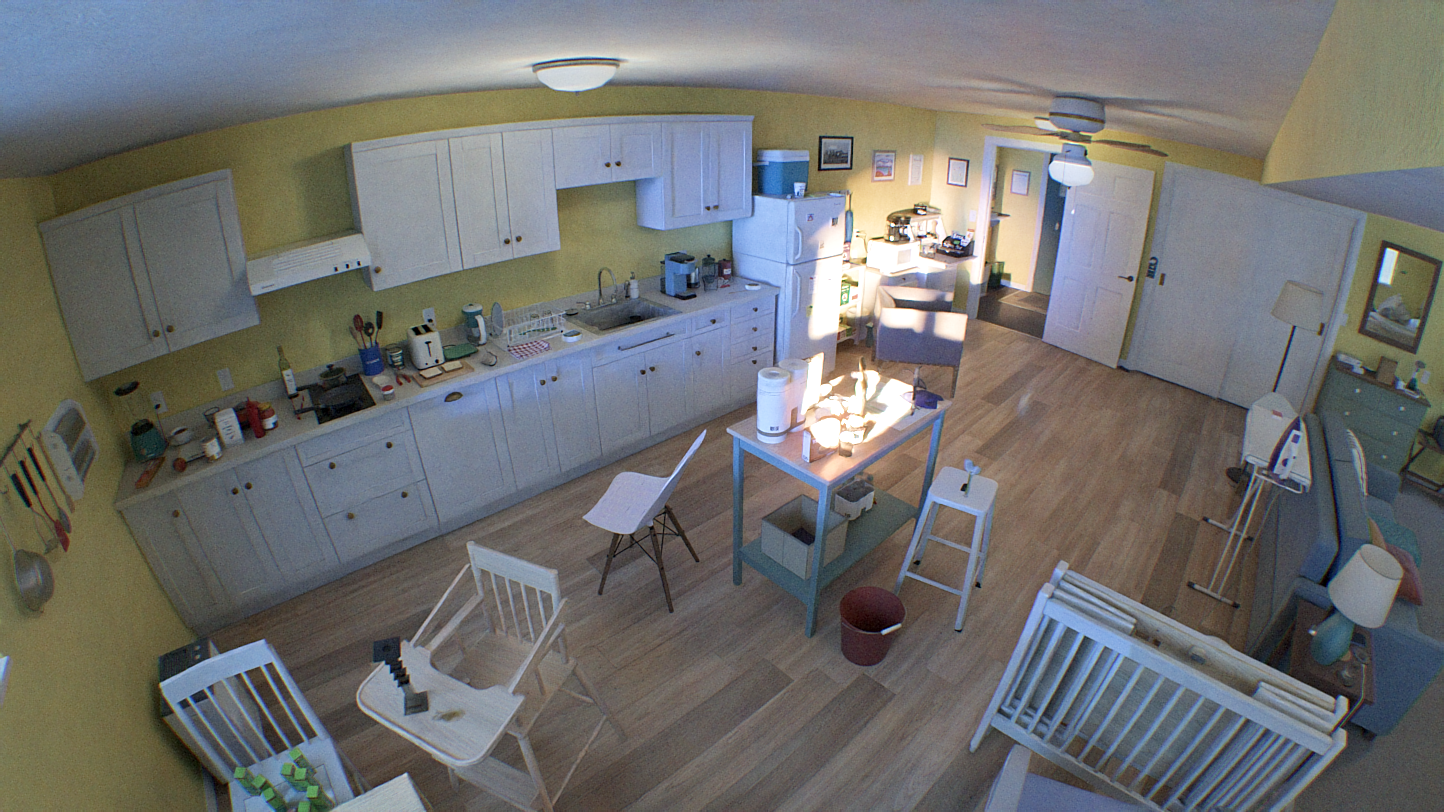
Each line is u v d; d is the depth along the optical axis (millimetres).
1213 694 1174
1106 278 5159
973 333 6167
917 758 1958
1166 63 1089
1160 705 1438
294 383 2652
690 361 3969
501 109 3051
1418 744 1348
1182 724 1261
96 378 1874
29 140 783
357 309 2881
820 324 4657
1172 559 2827
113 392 2015
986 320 6585
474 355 3155
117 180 1763
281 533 2411
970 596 2731
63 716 840
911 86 3086
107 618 1340
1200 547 2887
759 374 2285
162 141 1820
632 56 1972
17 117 576
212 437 2075
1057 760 1626
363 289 2870
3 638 713
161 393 2212
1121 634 1383
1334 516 1828
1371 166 248
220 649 2177
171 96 1007
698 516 3363
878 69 2312
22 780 561
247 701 1824
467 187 2810
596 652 2457
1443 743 1279
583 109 3401
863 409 2628
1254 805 1132
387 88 2052
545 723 2105
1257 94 1115
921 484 3627
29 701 721
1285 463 1940
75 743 838
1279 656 1756
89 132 1023
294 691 1391
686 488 3613
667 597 2673
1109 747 1608
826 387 2815
